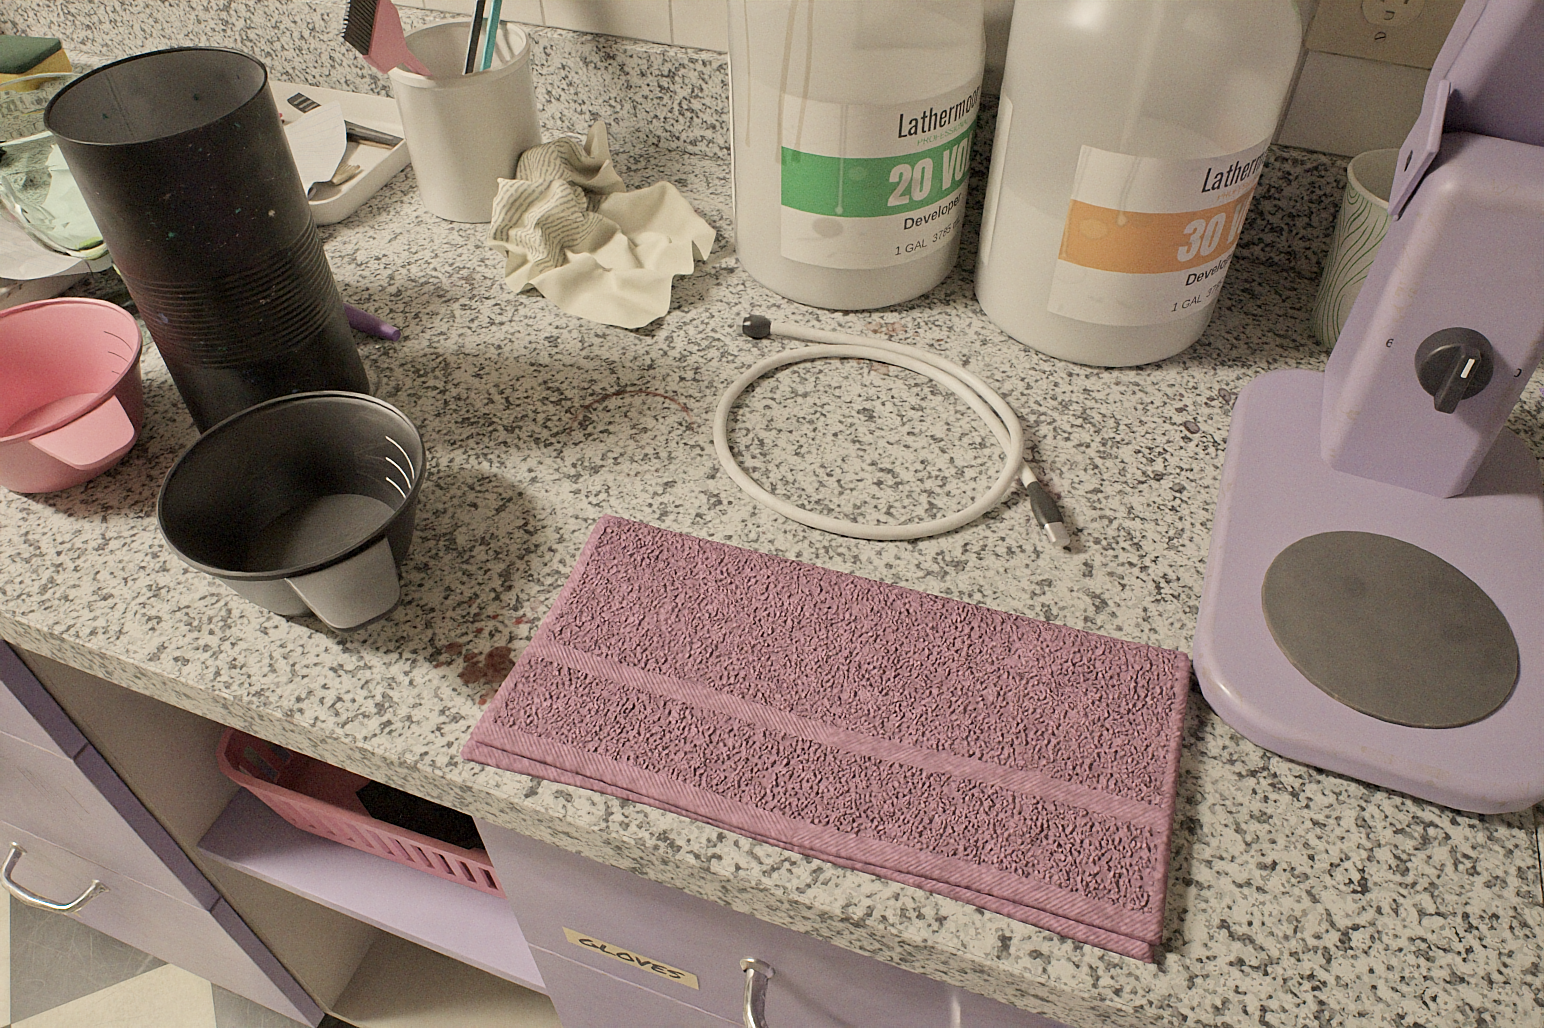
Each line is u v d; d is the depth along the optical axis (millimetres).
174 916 1028
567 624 523
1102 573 560
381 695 508
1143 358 665
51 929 1352
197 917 991
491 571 561
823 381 665
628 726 484
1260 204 728
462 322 706
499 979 1212
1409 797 471
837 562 565
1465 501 559
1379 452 559
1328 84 671
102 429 554
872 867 444
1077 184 593
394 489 580
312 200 806
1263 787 475
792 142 634
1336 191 704
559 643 515
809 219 665
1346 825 462
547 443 627
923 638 518
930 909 438
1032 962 423
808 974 554
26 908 1370
